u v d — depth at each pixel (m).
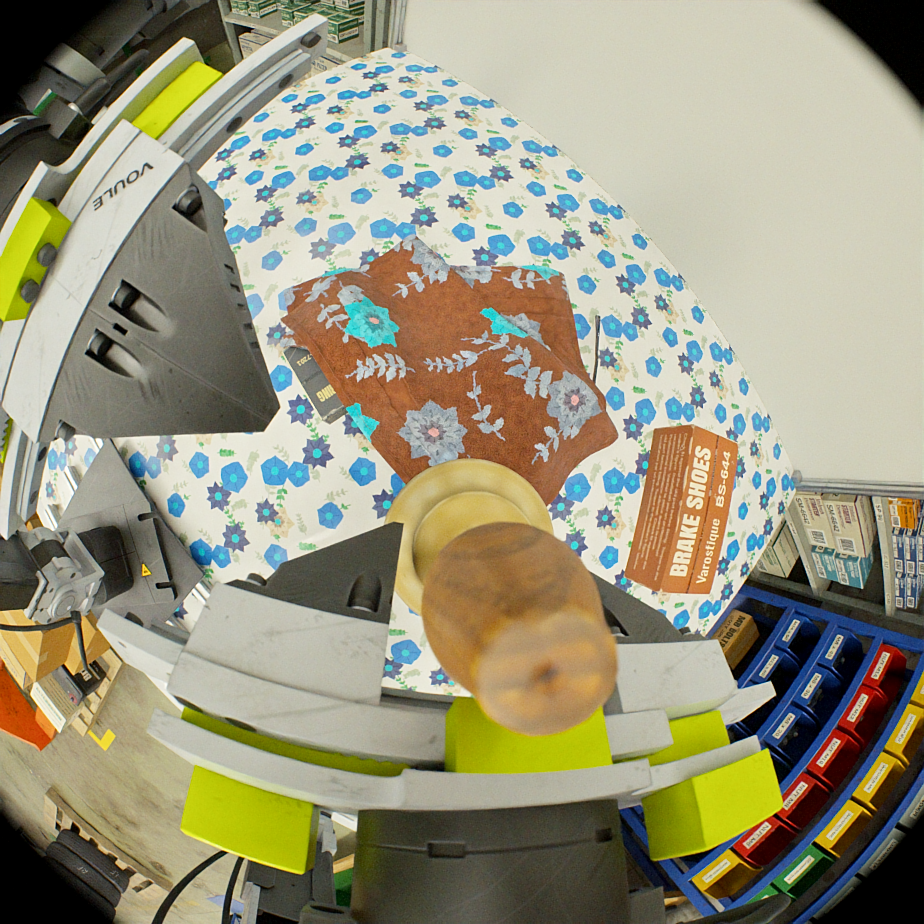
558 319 0.469
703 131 0.282
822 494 0.790
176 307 0.073
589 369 0.487
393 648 0.445
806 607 0.945
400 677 0.446
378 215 0.440
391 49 0.433
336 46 0.672
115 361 0.070
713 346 0.528
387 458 0.435
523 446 0.415
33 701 0.819
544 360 0.415
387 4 0.440
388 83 0.436
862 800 0.244
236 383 0.093
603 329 0.491
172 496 0.397
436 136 0.452
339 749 0.055
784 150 0.214
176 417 0.086
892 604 0.597
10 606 0.129
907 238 0.141
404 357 0.399
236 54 0.853
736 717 0.090
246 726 0.053
